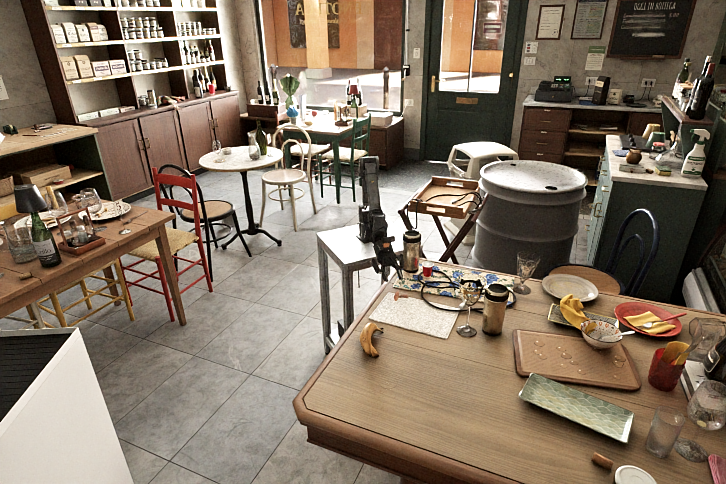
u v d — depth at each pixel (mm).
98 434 1257
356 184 5374
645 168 2813
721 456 1151
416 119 6006
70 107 4276
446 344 1558
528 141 5007
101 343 2797
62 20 4313
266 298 3218
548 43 5050
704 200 2800
